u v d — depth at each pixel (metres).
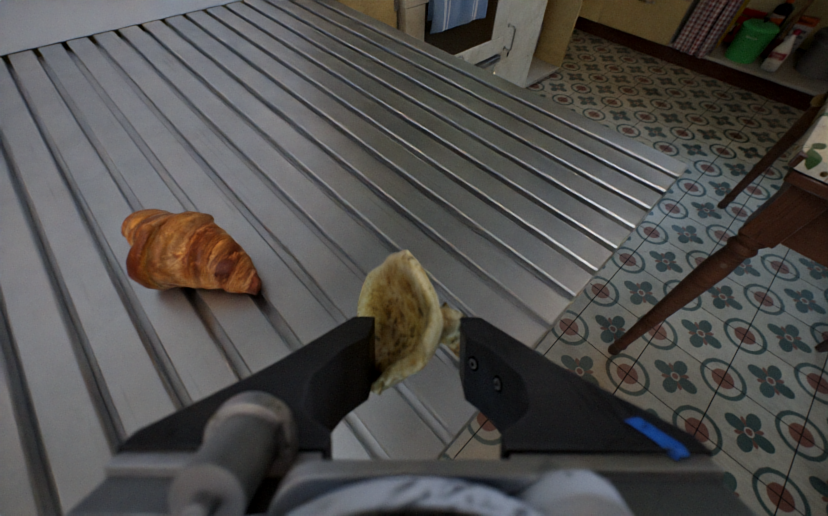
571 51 2.390
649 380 1.013
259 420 0.063
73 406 0.243
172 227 0.277
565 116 0.494
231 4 0.722
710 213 1.449
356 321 0.141
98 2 0.596
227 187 0.401
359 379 0.125
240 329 0.282
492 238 0.354
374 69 0.564
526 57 1.775
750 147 1.749
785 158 1.701
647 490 0.064
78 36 0.602
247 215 0.375
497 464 0.051
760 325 1.134
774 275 1.260
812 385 1.017
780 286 1.231
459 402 0.252
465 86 0.538
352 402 0.123
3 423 0.236
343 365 0.117
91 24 0.605
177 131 0.460
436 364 0.269
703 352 1.071
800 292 1.218
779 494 0.850
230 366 0.265
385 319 0.158
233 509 0.053
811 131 0.505
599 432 0.075
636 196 0.394
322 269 0.321
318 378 0.102
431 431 0.240
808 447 0.916
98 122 0.452
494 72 1.664
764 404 0.980
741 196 1.520
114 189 0.377
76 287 0.302
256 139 0.440
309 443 0.071
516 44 1.650
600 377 1.014
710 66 2.181
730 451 0.905
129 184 0.383
